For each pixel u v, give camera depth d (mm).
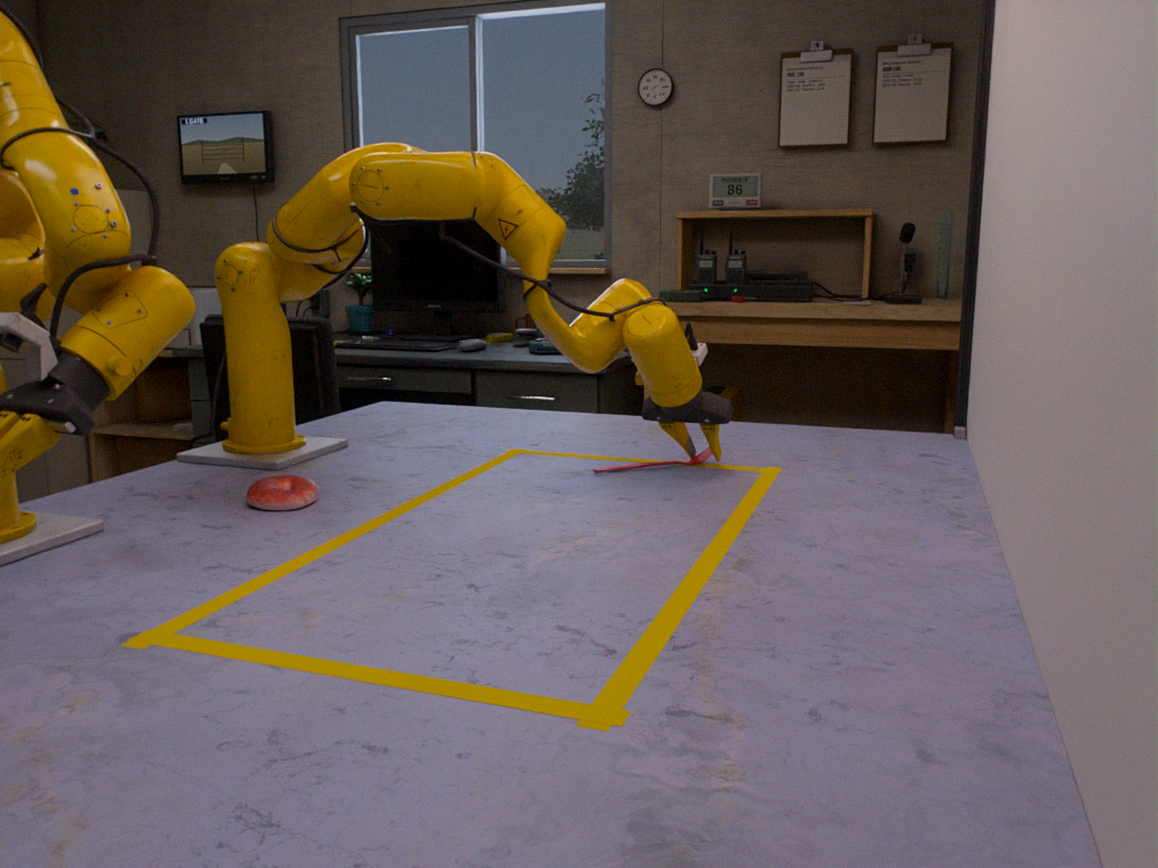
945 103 2907
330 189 1288
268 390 1398
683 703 646
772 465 1373
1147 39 478
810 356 3193
